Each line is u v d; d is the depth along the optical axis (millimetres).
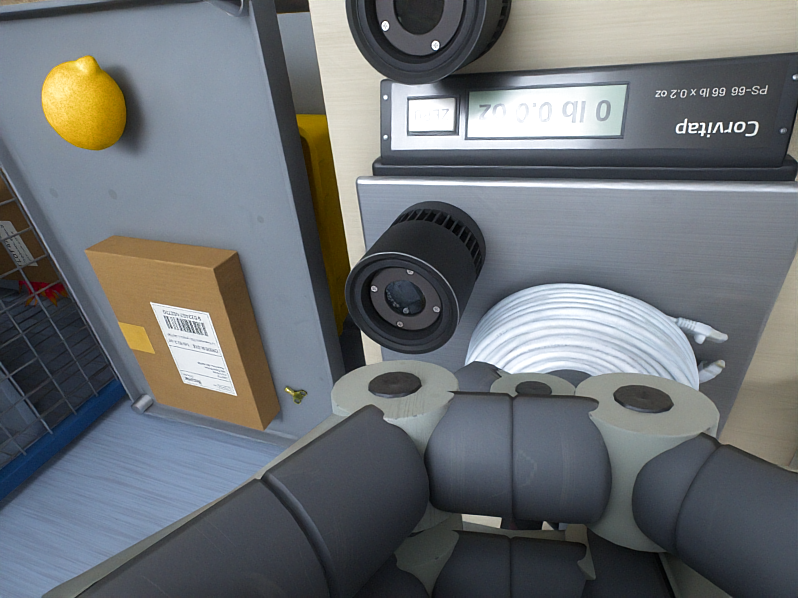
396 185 350
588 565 81
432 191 343
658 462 65
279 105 453
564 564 82
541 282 354
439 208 333
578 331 301
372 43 259
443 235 305
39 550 704
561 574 81
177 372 708
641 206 300
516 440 72
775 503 54
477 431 74
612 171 306
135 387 867
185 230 605
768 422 402
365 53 261
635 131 292
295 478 60
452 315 290
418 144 341
